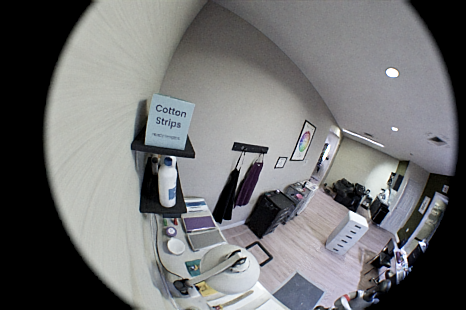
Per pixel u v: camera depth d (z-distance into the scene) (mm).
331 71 1084
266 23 759
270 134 1460
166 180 383
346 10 279
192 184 1042
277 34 876
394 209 1535
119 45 61
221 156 1147
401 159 2123
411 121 586
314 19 512
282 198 1746
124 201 165
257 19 731
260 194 1815
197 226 721
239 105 1081
